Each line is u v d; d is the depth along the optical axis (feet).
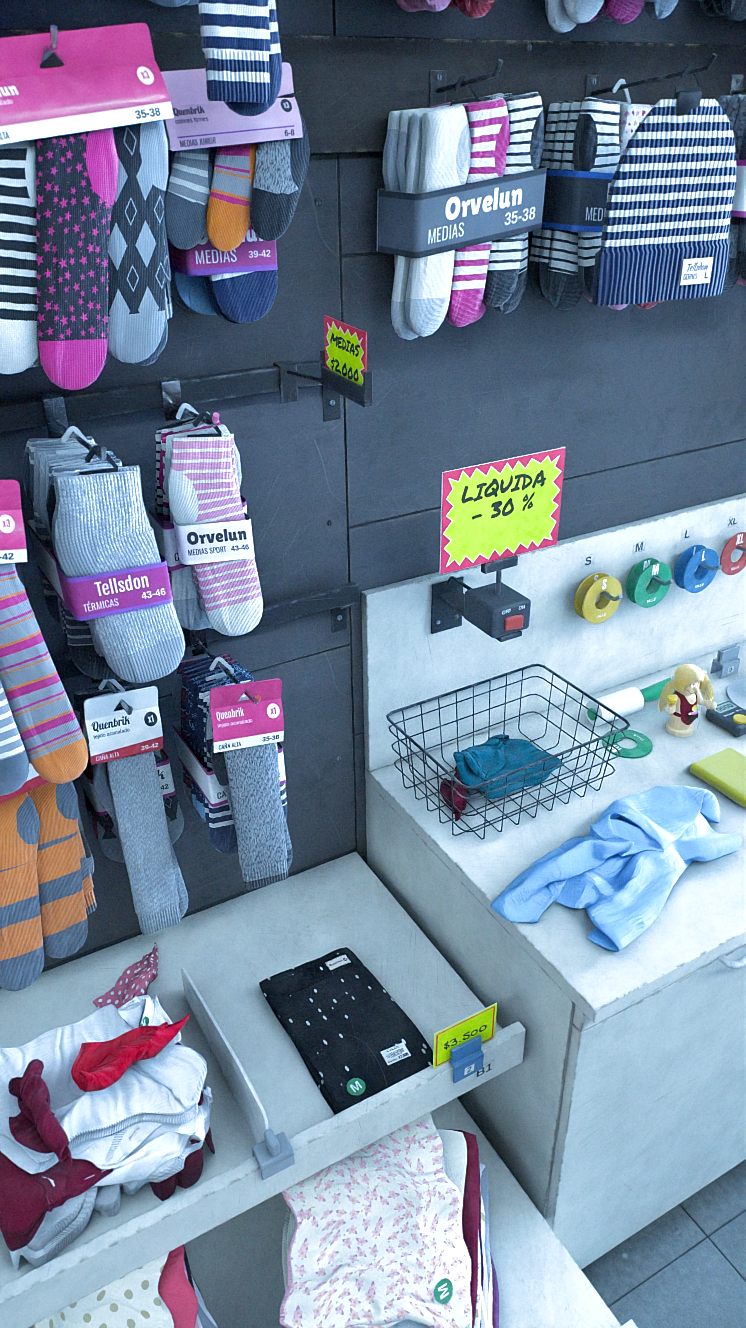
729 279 4.609
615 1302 5.353
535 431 4.951
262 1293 4.404
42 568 3.693
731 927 4.288
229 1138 4.078
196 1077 3.843
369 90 3.732
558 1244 4.572
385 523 4.733
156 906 4.391
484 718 5.628
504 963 4.510
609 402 5.116
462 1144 4.303
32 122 2.669
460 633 5.233
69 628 3.550
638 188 3.847
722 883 4.533
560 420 5.002
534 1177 4.822
